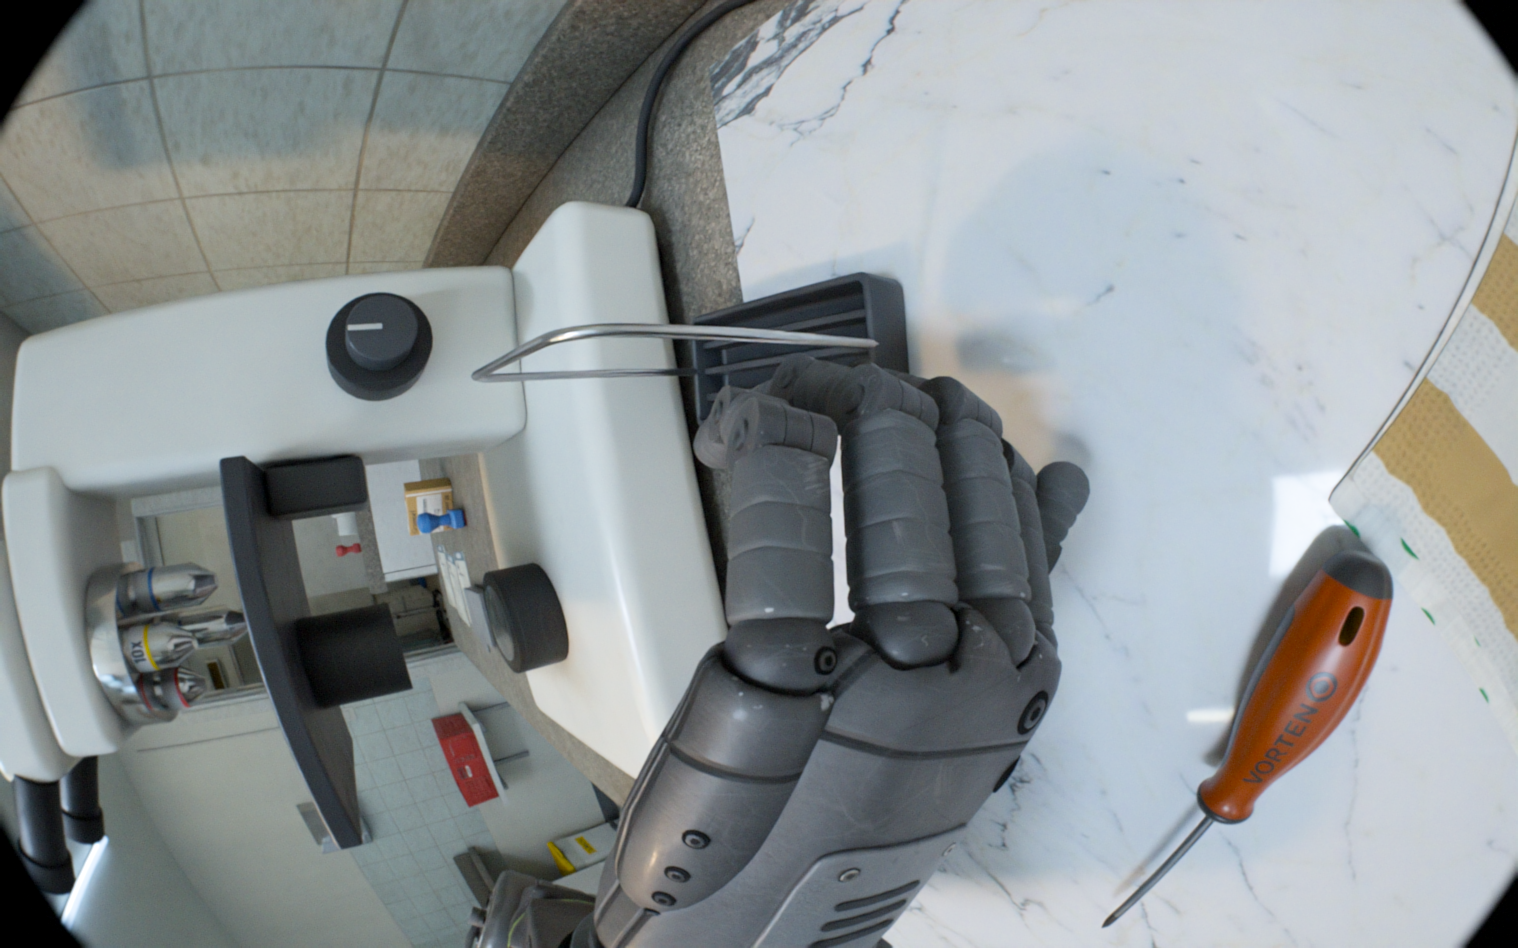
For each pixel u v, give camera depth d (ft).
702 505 0.849
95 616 0.344
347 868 5.545
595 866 6.850
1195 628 0.365
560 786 8.380
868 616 0.220
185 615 0.543
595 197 0.997
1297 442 0.294
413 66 0.693
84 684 0.301
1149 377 0.377
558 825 8.202
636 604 0.699
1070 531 0.446
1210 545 0.354
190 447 0.482
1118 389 0.398
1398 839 0.185
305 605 0.759
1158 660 0.390
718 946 0.196
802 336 0.439
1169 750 0.379
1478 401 0.167
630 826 0.209
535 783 8.092
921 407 0.276
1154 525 0.389
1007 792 0.509
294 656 0.533
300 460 0.626
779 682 0.188
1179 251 0.337
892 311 0.519
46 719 0.236
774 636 0.192
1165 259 0.347
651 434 0.743
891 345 0.519
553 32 0.683
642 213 0.777
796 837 0.198
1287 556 0.305
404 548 3.497
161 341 0.448
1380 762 0.223
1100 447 0.417
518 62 0.787
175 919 2.457
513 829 7.647
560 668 0.930
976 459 0.278
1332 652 0.226
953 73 0.435
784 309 0.635
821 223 0.597
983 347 0.484
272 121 0.654
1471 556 0.177
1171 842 0.366
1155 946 0.354
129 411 0.414
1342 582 0.231
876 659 0.203
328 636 0.629
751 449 0.233
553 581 0.864
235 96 0.527
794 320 0.632
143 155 0.497
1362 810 0.225
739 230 0.699
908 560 0.220
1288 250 0.271
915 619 0.209
